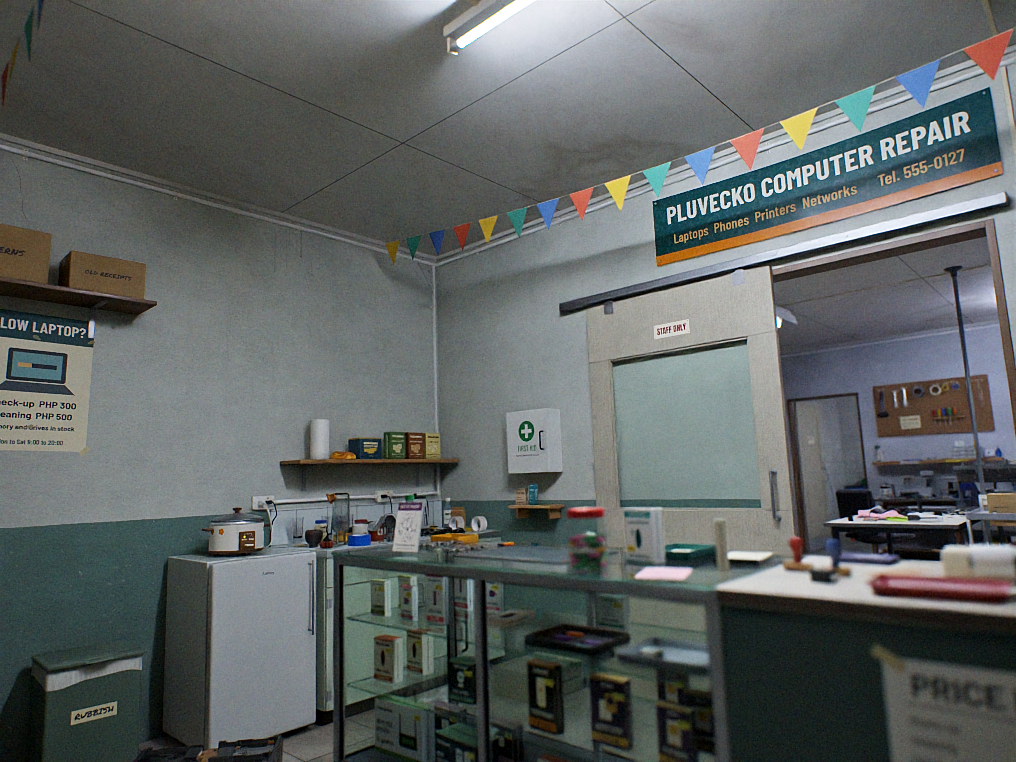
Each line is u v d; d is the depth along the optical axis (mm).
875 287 5925
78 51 2376
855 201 2871
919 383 7972
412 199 3750
